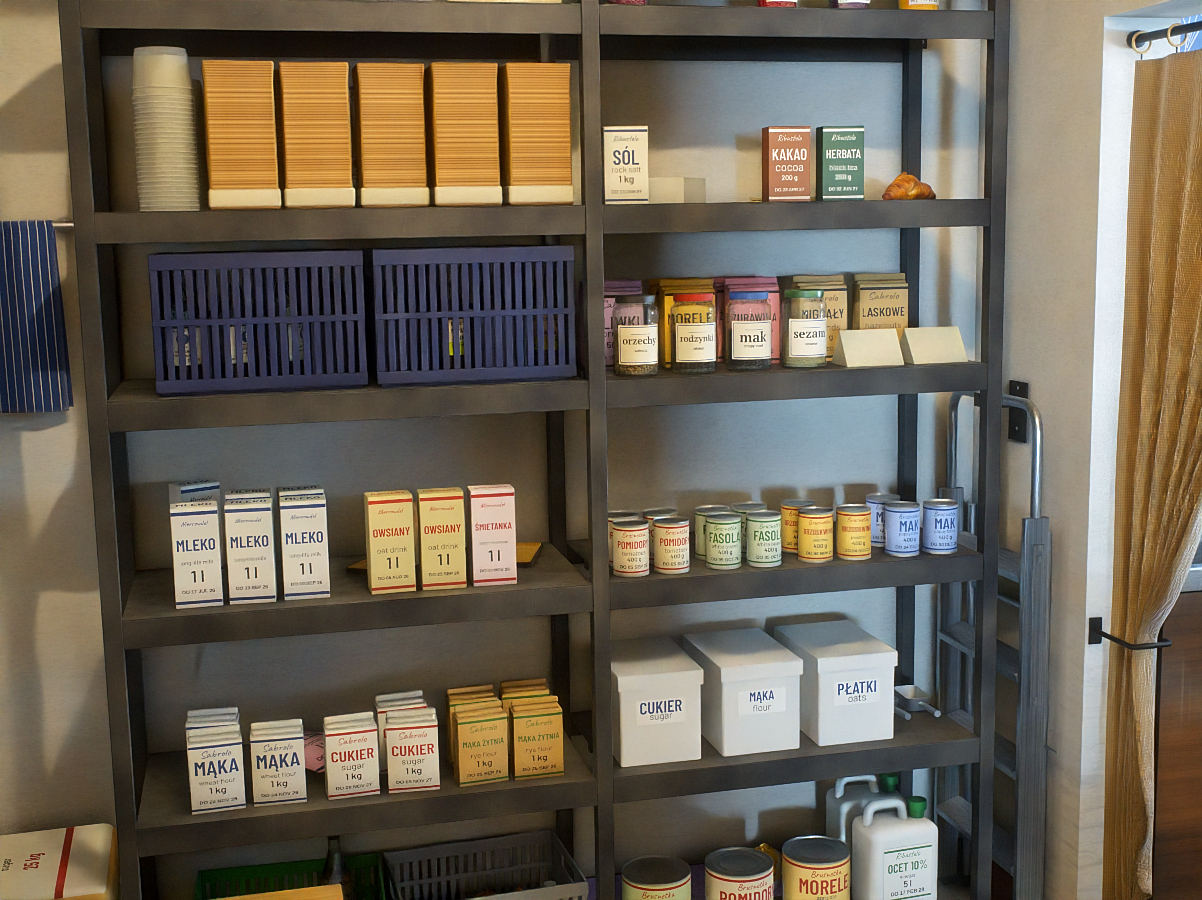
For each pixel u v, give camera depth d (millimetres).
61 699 3262
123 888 2902
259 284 2838
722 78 3422
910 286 3563
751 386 3070
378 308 2890
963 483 3717
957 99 3568
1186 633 3330
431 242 3315
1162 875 3407
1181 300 2941
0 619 3207
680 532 3115
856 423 3624
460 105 2875
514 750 3102
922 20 3047
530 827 3569
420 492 3008
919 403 3657
